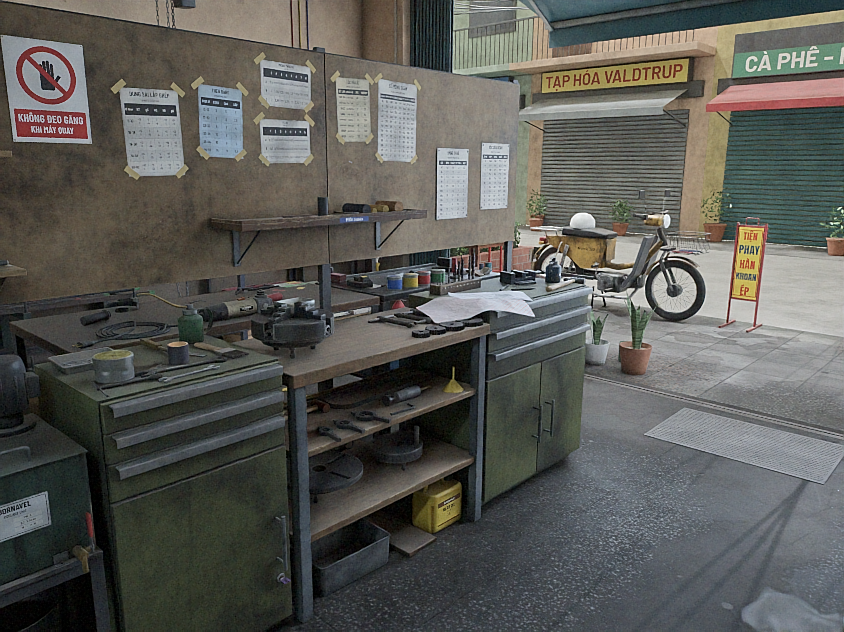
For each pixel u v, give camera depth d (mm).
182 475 1681
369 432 2159
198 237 2084
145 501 1617
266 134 2202
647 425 3676
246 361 1831
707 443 3432
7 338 3736
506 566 2367
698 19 5194
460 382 2627
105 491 1567
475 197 3043
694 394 4187
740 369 4717
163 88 1932
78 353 1828
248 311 2369
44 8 1681
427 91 2714
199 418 1662
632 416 3808
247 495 1835
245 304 2357
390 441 2547
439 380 2650
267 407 1840
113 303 2477
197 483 1714
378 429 2188
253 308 2381
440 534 2571
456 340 2381
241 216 2183
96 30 1779
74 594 1861
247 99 2133
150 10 4110
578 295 2955
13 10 1635
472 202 3033
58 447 1524
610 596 2206
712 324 6078
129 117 1875
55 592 1694
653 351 5166
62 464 1472
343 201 2484
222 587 1822
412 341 2251
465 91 2881
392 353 2151
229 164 2122
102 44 1795
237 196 2161
